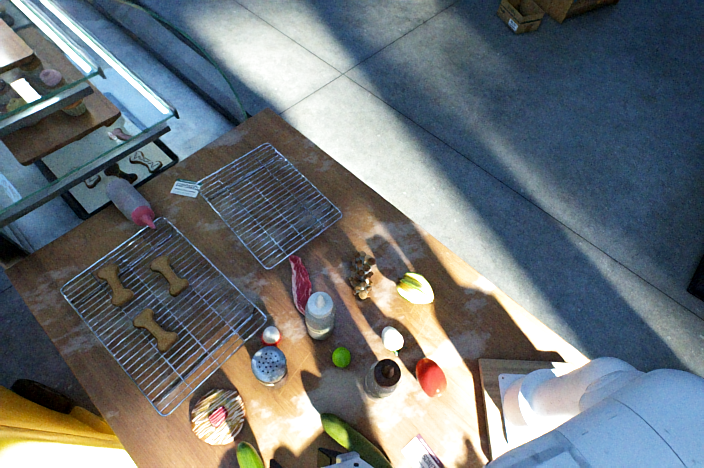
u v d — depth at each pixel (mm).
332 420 705
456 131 2395
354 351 809
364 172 2199
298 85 2535
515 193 2176
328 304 711
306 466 701
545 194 2182
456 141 2353
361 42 2795
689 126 2517
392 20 2949
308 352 803
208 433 709
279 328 825
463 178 2212
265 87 2511
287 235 906
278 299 857
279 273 888
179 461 696
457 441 733
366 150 2282
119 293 803
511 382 774
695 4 3263
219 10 2910
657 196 2213
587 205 2158
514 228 2059
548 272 1937
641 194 2215
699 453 259
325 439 724
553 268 1949
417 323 845
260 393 759
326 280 885
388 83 2586
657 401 282
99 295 842
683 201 2203
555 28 3001
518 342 834
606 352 1747
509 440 722
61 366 1611
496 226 2060
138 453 699
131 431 716
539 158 2316
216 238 926
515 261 1959
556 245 2018
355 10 2992
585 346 1756
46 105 751
